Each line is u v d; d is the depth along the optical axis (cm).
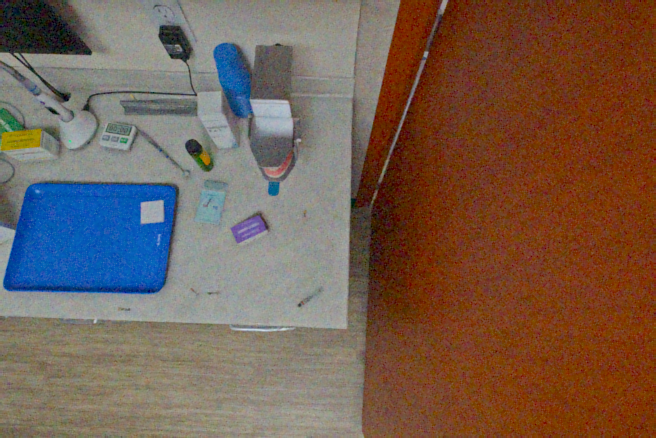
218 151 84.9
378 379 112.7
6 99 88.4
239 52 76.9
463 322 45.6
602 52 24.2
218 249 78.9
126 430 149.3
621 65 22.4
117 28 71.8
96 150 85.0
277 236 79.7
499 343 35.7
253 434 148.9
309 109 87.9
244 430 149.3
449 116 57.7
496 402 35.5
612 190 22.4
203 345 157.9
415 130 83.3
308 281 77.1
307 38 72.4
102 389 153.3
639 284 20.0
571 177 26.5
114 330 159.4
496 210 38.4
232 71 72.5
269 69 63.4
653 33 20.2
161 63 81.1
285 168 70.1
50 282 76.7
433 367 56.8
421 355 64.3
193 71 83.3
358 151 120.8
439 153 61.9
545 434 27.4
